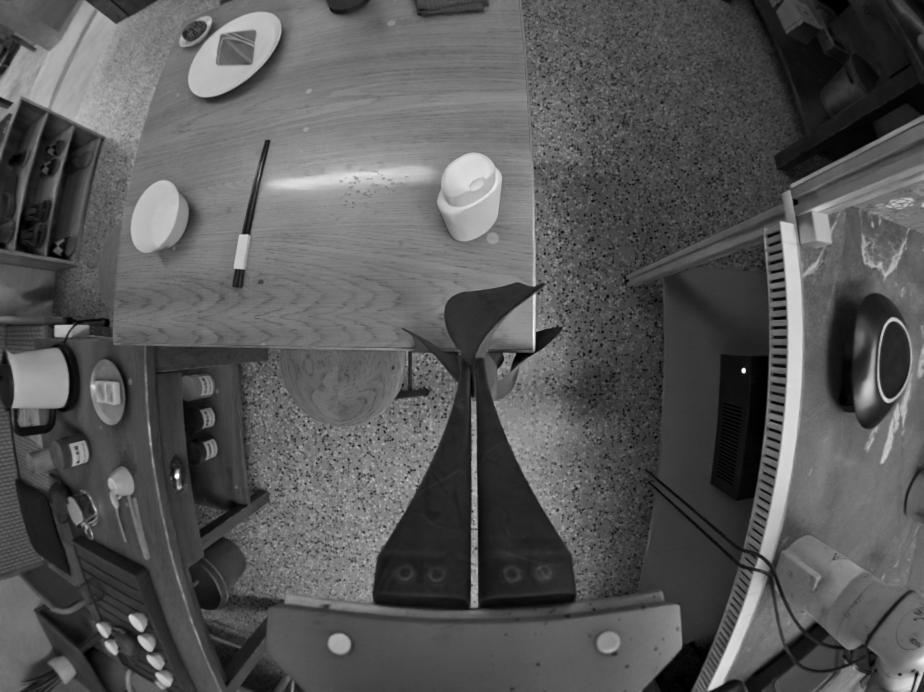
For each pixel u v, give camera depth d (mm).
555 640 73
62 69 1416
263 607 1316
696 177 1175
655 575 983
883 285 381
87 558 675
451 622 79
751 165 1155
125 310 550
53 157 1115
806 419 399
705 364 967
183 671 691
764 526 412
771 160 1146
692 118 1169
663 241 1191
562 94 1203
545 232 1218
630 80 1183
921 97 363
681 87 1168
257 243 528
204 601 1110
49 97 1423
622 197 1198
